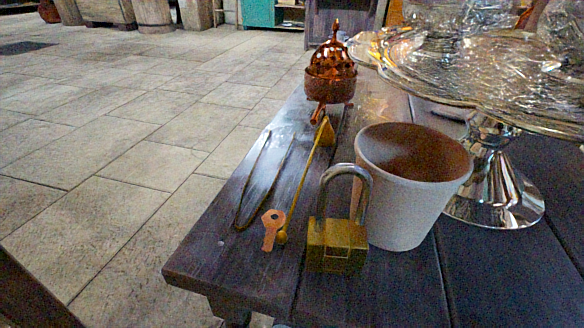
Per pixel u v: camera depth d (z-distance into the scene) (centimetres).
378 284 22.8
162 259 92.3
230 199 30.8
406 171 29.2
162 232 101.6
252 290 22.2
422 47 28.6
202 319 76.9
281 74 253.7
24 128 162.5
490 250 25.9
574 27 19.7
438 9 23.9
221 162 138.4
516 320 20.7
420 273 23.8
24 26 414.9
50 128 163.1
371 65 22.2
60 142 150.7
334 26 42.3
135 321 76.1
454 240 26.7
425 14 24.8
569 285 23.1
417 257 25.1
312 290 22.3
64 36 364.8
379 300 21.7
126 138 155.5
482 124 28.1
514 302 21.8
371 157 28.6
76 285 84.3
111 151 144.5
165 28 391.4
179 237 99.8
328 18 300.1
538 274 23.9
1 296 42.7
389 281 23.1
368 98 55.7
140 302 80.4
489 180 29.2
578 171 36.5
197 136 159.0
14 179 124.5
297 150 39.3
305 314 20.9
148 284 85.0
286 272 23.6
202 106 192.8
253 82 234.7
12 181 123.3
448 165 24.8
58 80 230.3
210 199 116.4
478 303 21.7
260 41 363.7
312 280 23.0
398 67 24.3
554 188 33.5
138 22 383.8
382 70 21.3
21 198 114.6
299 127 45.0
